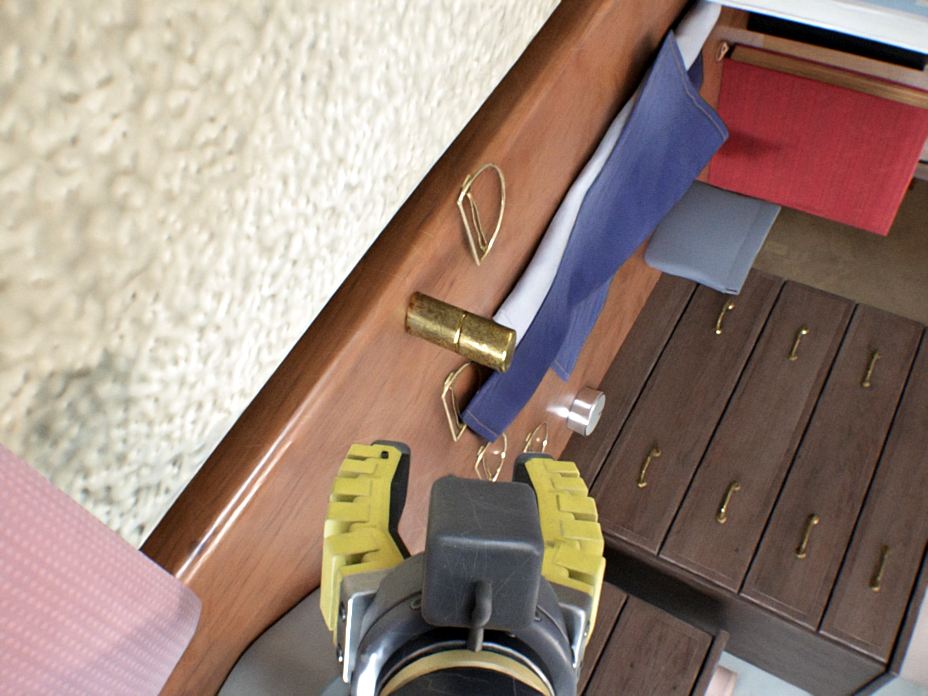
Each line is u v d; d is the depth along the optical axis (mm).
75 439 202
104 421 209
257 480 365
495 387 559
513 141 465
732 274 808
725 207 840
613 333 863
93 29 166
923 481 1911
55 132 167
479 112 470
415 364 459
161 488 242
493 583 161
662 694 1739
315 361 391
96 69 170
